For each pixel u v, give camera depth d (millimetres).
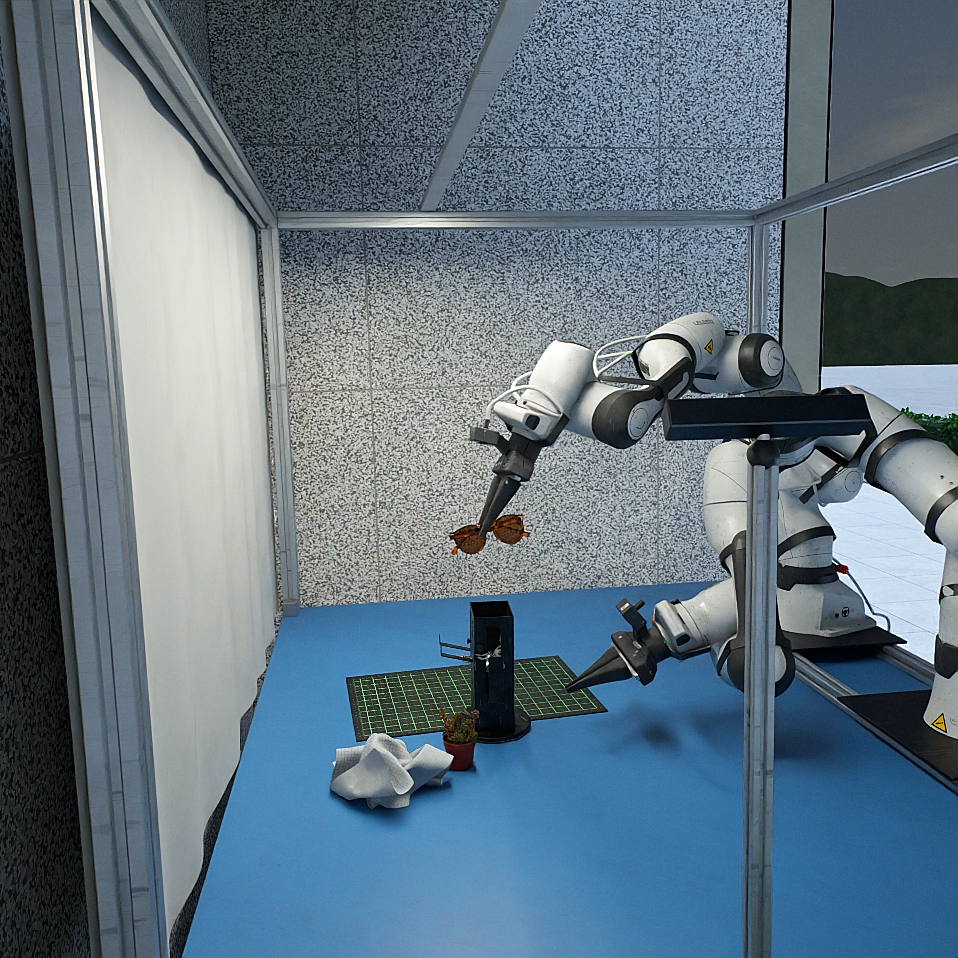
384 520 2644
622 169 2612
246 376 1739
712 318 1644
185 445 1159
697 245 2677
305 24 2427
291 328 2528
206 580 1237
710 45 2603
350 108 2473
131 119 936
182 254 1173
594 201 2612
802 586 1840
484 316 2608
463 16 2487
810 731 1455
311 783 1320
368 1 2444
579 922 984
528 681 1699
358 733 1485
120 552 642
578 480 2720
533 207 2587
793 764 1342
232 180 1529
